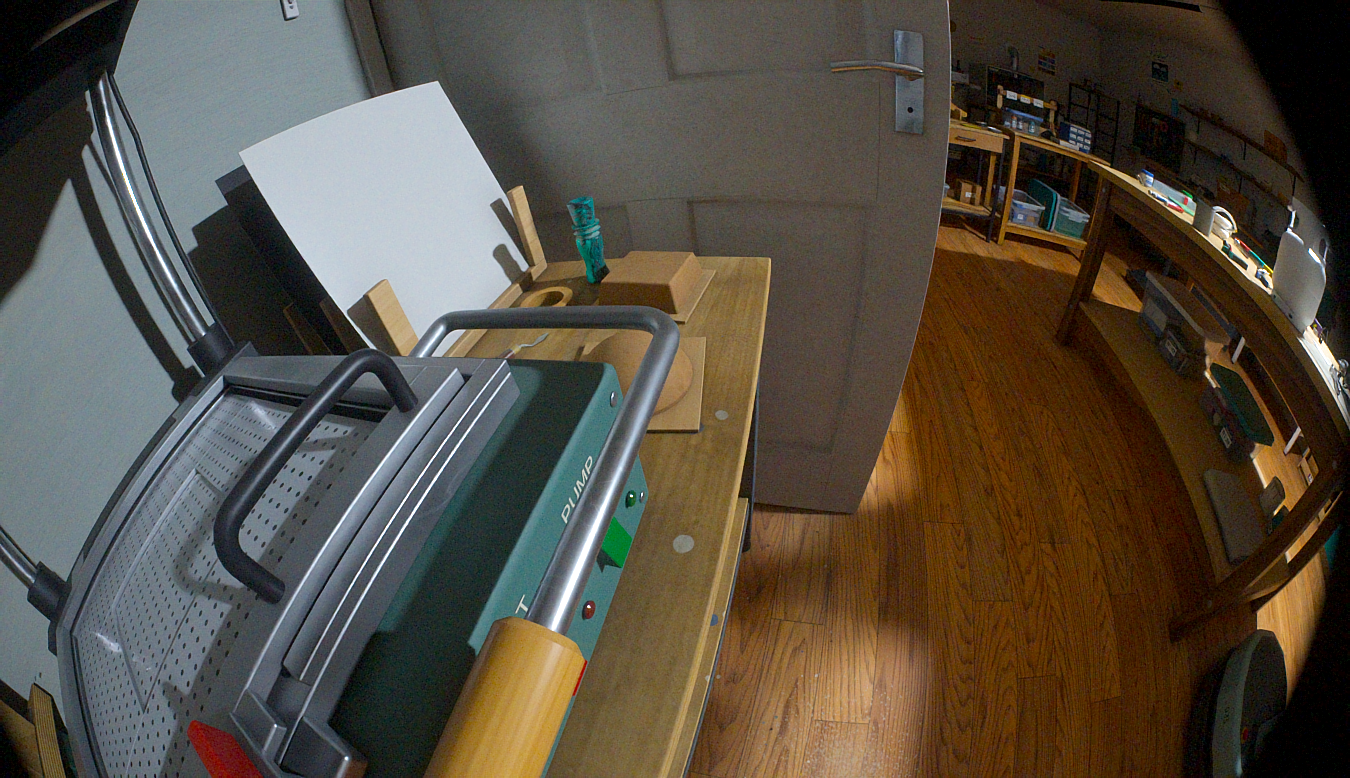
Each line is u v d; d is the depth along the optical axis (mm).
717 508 285
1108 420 985
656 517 288
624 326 200
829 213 563
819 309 680
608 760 178
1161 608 483
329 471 161
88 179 128
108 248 192
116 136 113
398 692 104
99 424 213
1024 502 912
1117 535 709
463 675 112
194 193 293
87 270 169
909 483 1068
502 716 74
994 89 2629
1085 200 2853
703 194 598
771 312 716
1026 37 2035
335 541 116
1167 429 631
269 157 267
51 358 135
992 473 1012
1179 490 533
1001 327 1470
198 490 179
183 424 224
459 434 156
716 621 685
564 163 619
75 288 156
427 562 140
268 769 52
